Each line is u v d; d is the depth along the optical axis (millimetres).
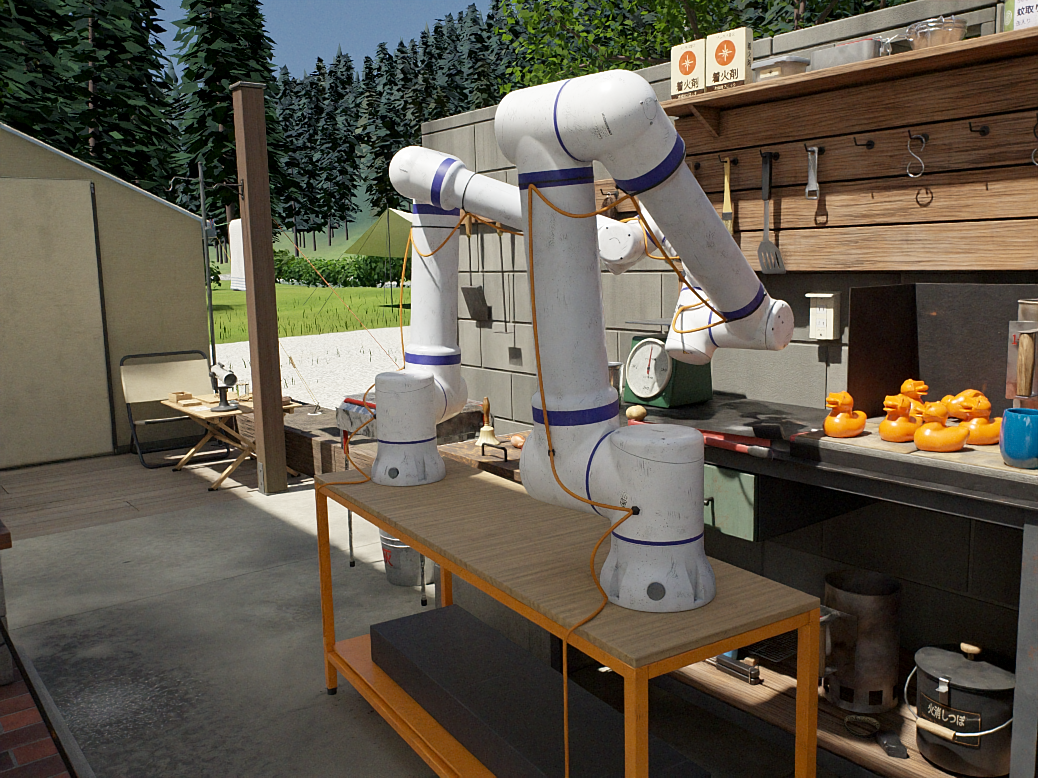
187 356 6047
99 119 45761
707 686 2097
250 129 4512
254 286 4604
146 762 2226
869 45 2052
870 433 1852
